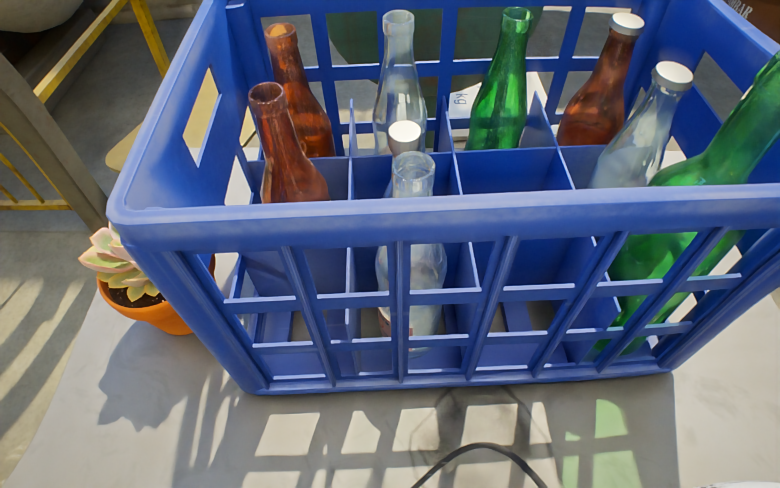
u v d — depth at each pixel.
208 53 0.354
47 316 1.447
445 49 0.454
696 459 0.388
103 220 1.443
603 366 0.408
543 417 0.419
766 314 0.471
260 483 0.393
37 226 1.688
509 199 0.225
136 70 2.313
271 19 2.566
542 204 0.223
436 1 0.415
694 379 0.432
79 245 1.624
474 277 0.357
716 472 0.382
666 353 0.408
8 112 1.087
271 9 0.415
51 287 1.517
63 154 1.243
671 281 0.301
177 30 2.547
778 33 2.034
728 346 0.451
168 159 0.284
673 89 0.322
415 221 0.228
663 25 0.409
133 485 0.391
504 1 0.416
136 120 2.053
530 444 0.405
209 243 0.237
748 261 0.302
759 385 0.426
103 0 2.526
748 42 0.314
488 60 0.465
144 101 2.140
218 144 0.371
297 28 2.492
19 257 1.600
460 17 0.594
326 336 0.350
